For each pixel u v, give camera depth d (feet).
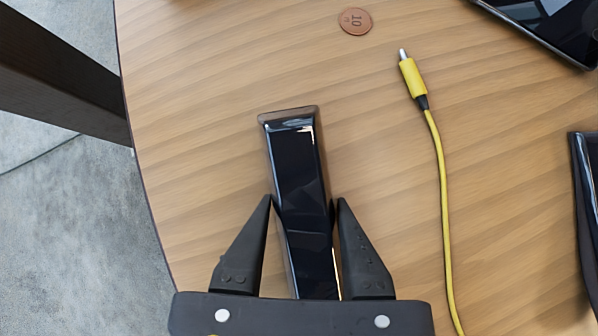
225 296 0.401
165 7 0.740
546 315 0.665
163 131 0.714
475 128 0.705
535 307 0.668
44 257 3.033
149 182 0.705
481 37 0.723
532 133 0.702
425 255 0.685
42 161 3.121
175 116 0.716
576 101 0.708
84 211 3.069
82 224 3.058
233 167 0.705
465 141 0.703
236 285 0.444
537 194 0.691
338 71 0.719
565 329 0.661
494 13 0.689
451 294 0.664
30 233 3.057
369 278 0.465
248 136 0.710
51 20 3.268
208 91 0.719
